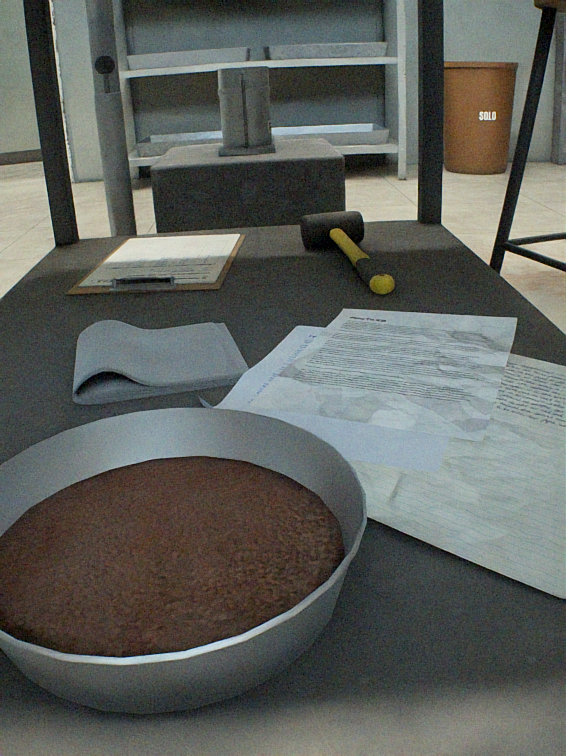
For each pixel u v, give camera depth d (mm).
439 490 510
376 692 345
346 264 1076
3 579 404
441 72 1200
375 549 454
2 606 382
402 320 835
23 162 4439
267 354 763
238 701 345
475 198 2473
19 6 4012
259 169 1393
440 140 1253
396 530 471
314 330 821
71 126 3203
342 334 804
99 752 316
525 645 366
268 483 489
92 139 3234
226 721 333
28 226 2411
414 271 1027
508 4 3017
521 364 707
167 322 874
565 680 340
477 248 1822
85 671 309
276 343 791
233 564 412
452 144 2988
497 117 2863
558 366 698
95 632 363
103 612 376
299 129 3175
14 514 460
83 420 641
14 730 327
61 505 476
